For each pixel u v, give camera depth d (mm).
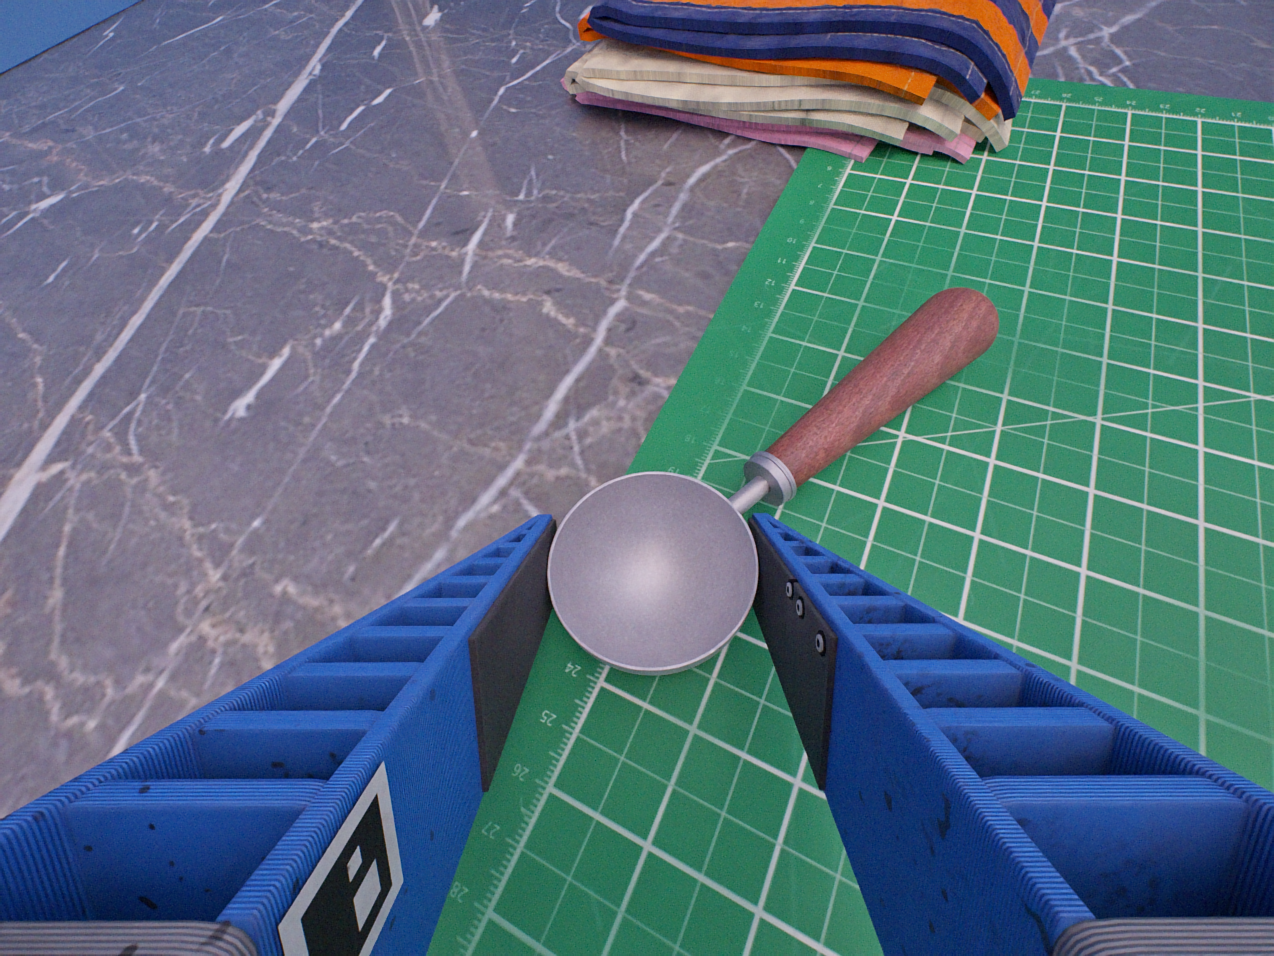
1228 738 115
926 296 188
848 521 148
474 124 283
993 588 136
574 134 269
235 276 236
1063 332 174
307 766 53
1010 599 134
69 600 162
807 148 239
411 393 192
